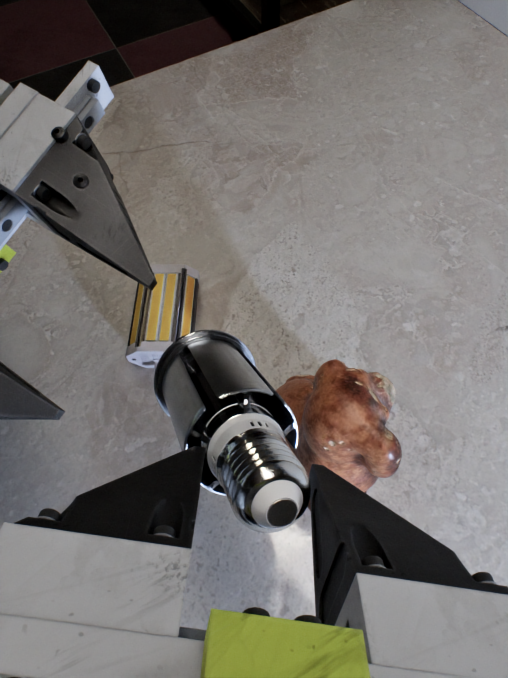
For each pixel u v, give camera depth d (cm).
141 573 11.0
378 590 11.5
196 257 50.4
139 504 13.5
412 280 48.0
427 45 65.2
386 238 50.5
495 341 44.5
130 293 48.7
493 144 56.1
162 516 13.6
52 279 49.9
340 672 8.8
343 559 13.2
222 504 38.9
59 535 11.5
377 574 12.2
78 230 21.4
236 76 63.9
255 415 18.5
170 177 55.9
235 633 9.1
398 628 10.8
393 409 41.9
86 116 23.4
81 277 49.9
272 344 45.3
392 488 38.9
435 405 41.9
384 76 62.6
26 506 39.5
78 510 12.8
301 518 38.1
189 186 55.1
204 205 53.7
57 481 40.3
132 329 43.9
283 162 56.2
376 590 11.5
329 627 9.4
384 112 59.4
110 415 42.8
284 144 57.6
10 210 22.5
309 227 51.6
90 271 50.2
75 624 9.8
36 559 10.9
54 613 10.0
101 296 48.7
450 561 13.3
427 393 42.5
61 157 21.5
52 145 21.4
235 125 59.5
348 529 14.1
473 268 48.3
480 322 45.5
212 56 66.1
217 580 36.4
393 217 51.8
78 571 10.8
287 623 9.4
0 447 41.9
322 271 48.9
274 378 43.7
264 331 46.0
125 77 181.4
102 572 10.9
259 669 8.6
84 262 50.7
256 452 16.5
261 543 37.4
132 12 201.1
